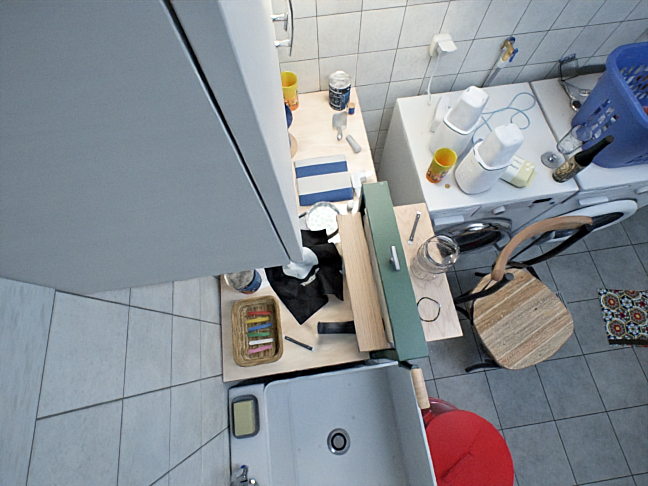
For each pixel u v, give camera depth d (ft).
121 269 1.155
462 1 3.286
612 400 5.487
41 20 0.346
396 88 4.295
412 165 4.037
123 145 0.548
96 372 1.423
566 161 3.603
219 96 0.485
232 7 0.436
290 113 3.382
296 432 3.806
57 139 0.512
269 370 2.983
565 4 3.492
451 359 5.745
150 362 1.853
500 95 4.286
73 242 0.882
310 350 3.040
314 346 3.052
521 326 4.482
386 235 2.518
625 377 5.609
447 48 3.485
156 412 1.840
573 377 5.619
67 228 0.800
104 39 0.375
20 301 1.116
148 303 1.921
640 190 4.009
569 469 5.151
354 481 3.630
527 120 4.138
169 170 0.635
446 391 5.567
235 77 0.457
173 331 2.179
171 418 1.992
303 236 3.388
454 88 4.460
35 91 0.425
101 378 1.448
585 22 3.752
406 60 3.884
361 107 4.541
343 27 3.360
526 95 4.280
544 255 4.176
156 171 0.632
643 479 5.093
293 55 3.586
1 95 0.423
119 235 0.884
